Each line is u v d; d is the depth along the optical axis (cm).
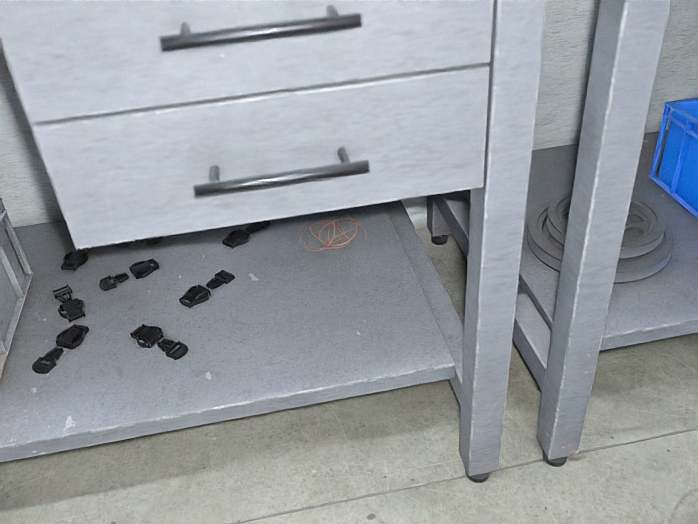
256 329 112.1
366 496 108.0
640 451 111.1
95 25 58.5
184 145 66.1
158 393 101.9
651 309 110.1
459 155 72.6
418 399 122.9
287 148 68.4
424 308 113.7
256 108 65.4
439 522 103.1
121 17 58.5
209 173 68.3
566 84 151.7
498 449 103.1
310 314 114.3
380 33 63.5
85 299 121.4
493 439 101.5
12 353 111.1
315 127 67.6
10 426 98.5
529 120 71.7
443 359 103.9
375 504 106.2
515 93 69.6
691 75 156.4
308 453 114.9
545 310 111.5
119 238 70.6
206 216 71.0
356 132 68.8
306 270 124.2
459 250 158.7
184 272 126.1
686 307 109.9
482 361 91.4
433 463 111.7
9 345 111.1
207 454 116.0
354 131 68.7
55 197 144.3
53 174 65.3
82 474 114.3
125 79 61.5
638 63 70.3
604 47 71.4
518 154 73.9
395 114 68.5
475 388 94.3
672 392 120.6
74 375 106.1
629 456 110.4
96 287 124.1
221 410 99.5
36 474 114.9
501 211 77.8
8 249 120.2
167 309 117.7
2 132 134.5
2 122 133.4
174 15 59.2
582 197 81.7
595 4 142.3
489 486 107.6
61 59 59.5
